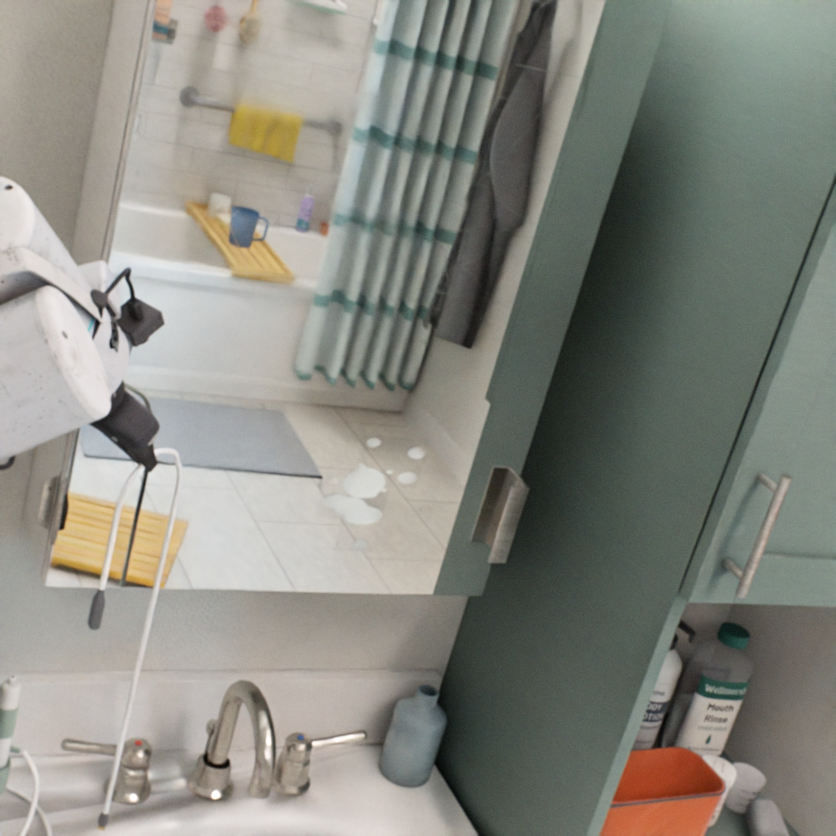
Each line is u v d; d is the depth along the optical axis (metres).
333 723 1.792
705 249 1.433
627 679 1.497
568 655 1.599
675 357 1.464
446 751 1.833
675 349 1.465
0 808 1.542
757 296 1.357
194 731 1.710
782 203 1.336
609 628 1.532
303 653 1.751
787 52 1.347
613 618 1.527
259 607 1.693
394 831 1.684
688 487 1.429
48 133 1.352
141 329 1.178
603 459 1.566
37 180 1.368
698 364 1.429
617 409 1.549
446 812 1.745
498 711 1.725
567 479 1.627
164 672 1.676
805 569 1.464
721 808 1.857
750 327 1.363
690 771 1.772
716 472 1.392
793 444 1.378
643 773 1.756
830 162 1.283
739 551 1.414
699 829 1.718
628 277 1.549
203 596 1.655
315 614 1.731
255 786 1.517
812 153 1.305
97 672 1.639
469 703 1.790
